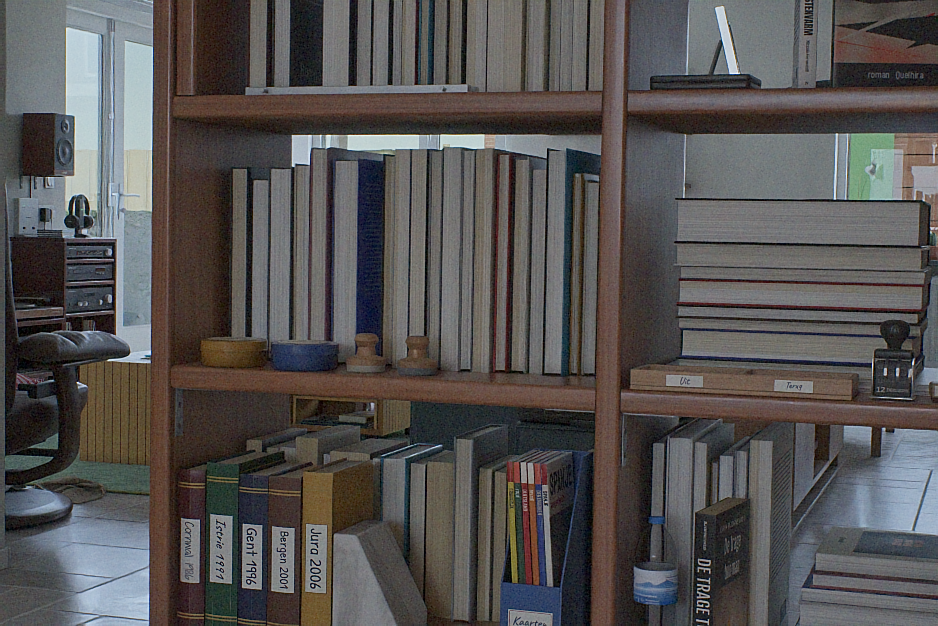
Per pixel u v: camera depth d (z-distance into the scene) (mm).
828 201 1721
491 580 1972
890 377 1631
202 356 1885
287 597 1850
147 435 5577
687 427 1902
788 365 1763
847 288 1729
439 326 1882
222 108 1839
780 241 1742
